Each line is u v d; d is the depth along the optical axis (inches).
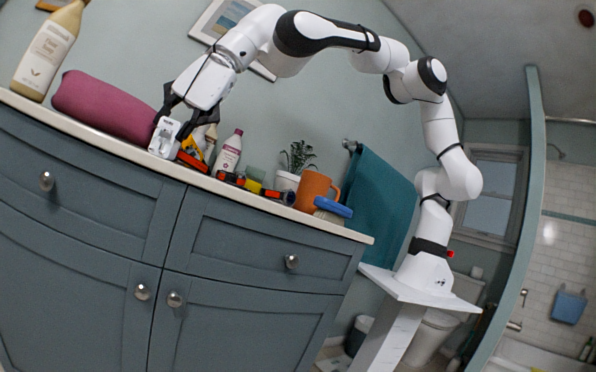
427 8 43.96
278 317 20.03
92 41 19.33
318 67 41.01
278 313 19.96
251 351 18.89
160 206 13.36
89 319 10.65
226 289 16.59
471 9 35.96
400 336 21.78
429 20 47.78
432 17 46.15
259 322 18.96
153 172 12.85
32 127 7.26
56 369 7.58
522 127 60.75
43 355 7.01
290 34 13.21
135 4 21.40
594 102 25.20
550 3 16.21
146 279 13.13
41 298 8.13
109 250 11.56
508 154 66.38
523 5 23.50
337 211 23.93
